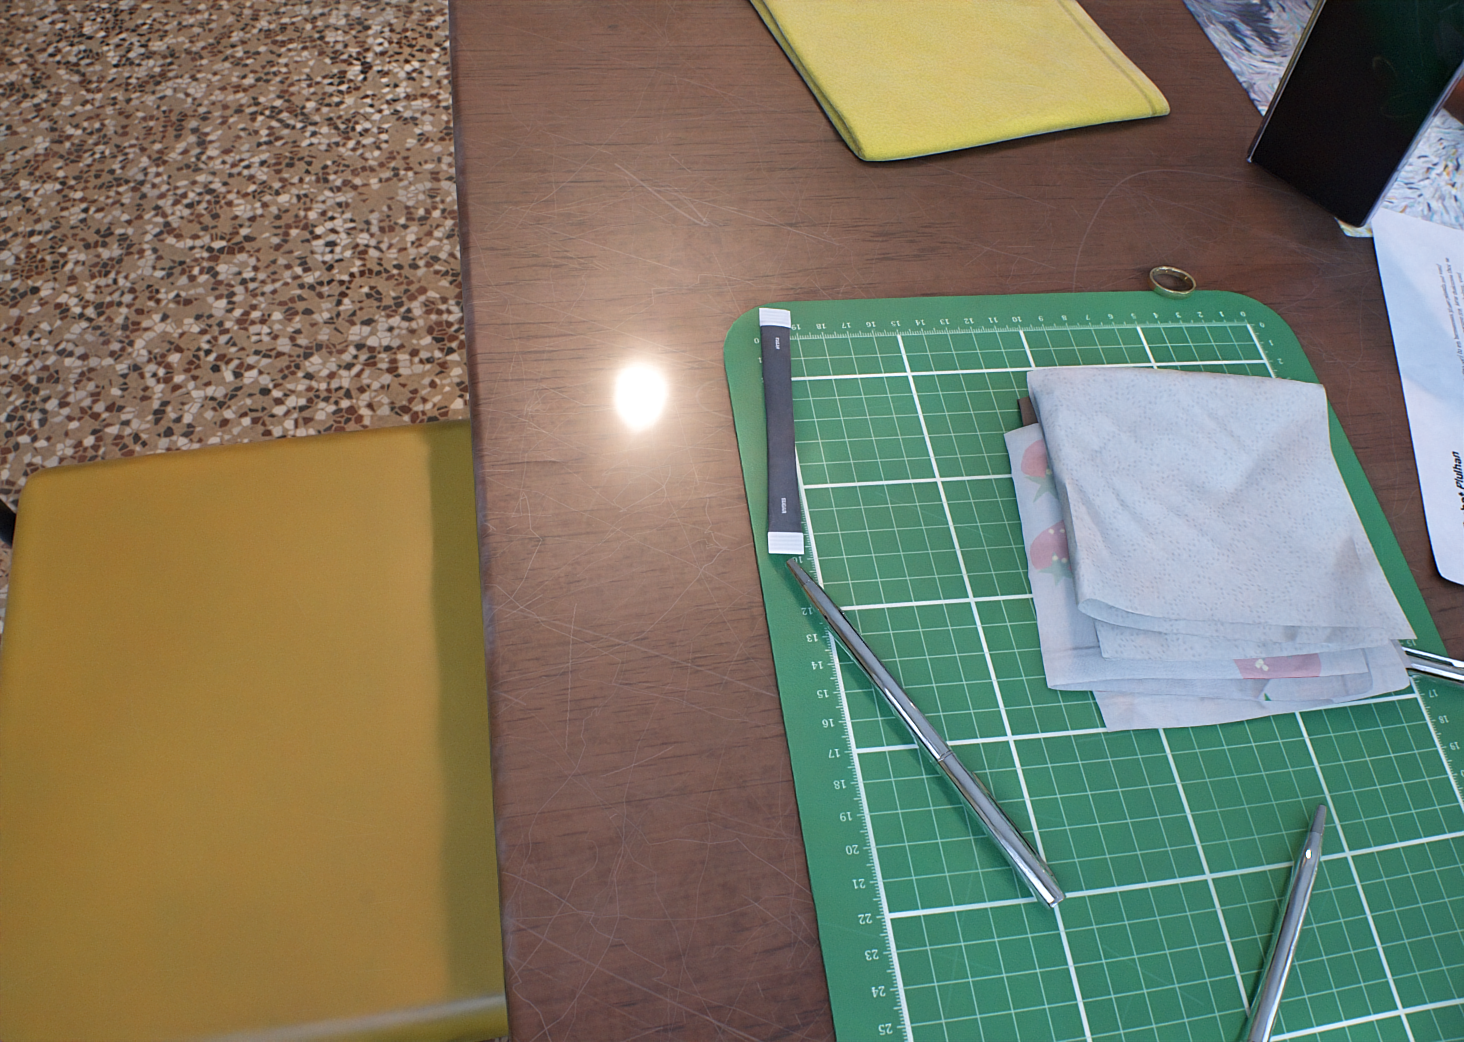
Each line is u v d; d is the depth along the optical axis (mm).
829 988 308
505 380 415
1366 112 463
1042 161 509
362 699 643
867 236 472
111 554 679
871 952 314
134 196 1496
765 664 361
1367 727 364
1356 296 481
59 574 669
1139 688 360
